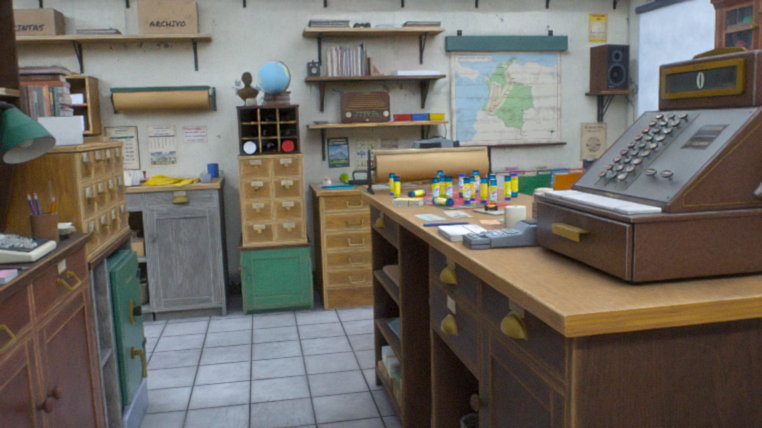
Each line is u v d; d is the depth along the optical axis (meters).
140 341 2.808
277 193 4.297
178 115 4.696
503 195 2.667
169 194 4.180
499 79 5.092
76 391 1.959
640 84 5.086
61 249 1.848
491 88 5.087
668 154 1.296
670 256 1.164
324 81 4.643
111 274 2.436
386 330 2.892
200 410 2.901
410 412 2.497
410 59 4.962
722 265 1.188
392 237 2.512
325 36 4.819
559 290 1.162
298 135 4.279
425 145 4.517
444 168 2.912
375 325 3.075
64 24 4.469
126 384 2.502
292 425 2.730
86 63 4.530
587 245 1.288
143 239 4.378
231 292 4.934
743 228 1.186
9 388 1.456
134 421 2.636
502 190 2.860
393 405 2.694
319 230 4.473
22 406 1.525
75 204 2.140
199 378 3.278
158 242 4.215
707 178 1.162
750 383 1.136
